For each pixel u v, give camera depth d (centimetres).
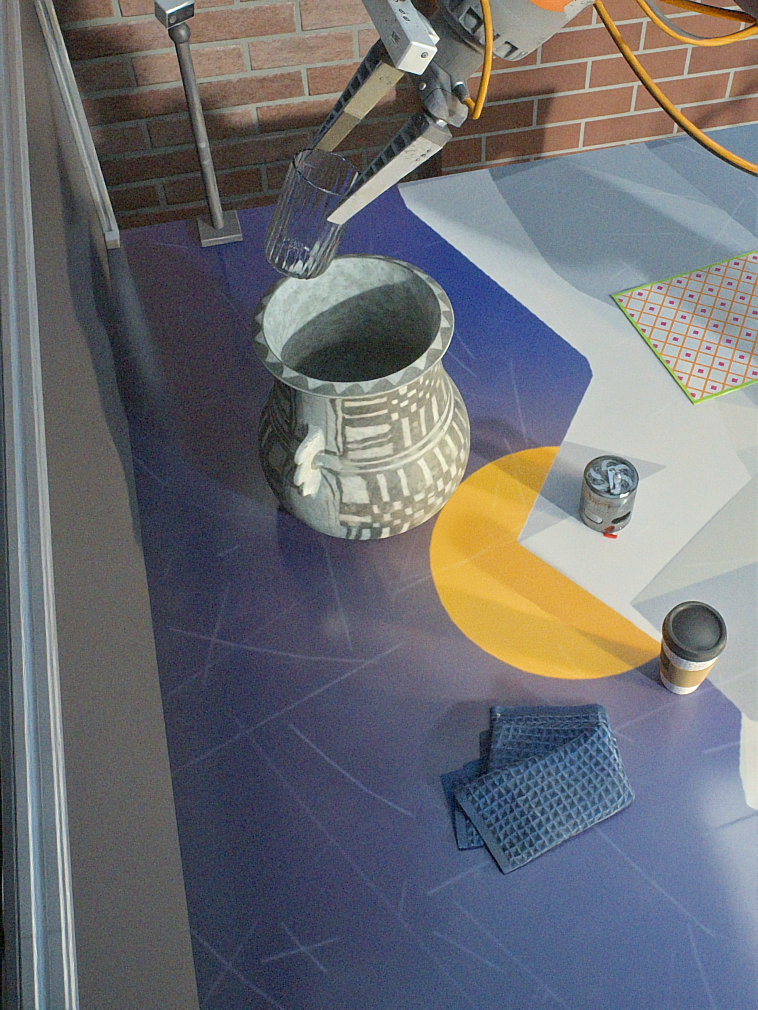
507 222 167.0
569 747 109.8
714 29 236.2
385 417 113.5
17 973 49.0
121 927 72.5
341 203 94.4
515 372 147.4
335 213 95.1
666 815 109.6
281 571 127.0
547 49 229.3
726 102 251.8
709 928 102.9
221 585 125.7
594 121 246.1
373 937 101.9
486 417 142.3
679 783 111.7
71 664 74.3
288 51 226.5
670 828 108.8
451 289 157.4
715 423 142.2
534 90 235.9
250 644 121.0
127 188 240.7
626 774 112.2
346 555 128.5
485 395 144.7
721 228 166.8
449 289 157.4
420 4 226.1
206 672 118.7
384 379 108.1
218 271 159.0
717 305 155.8
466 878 105.5
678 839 108.1
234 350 149.1
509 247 163.3
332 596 125.0
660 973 100.4
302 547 129.1
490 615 123.7
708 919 103.4
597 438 140.3
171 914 93.6
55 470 83.5
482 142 242.5
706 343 151.0
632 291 157.4
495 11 83.4
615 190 172.3
